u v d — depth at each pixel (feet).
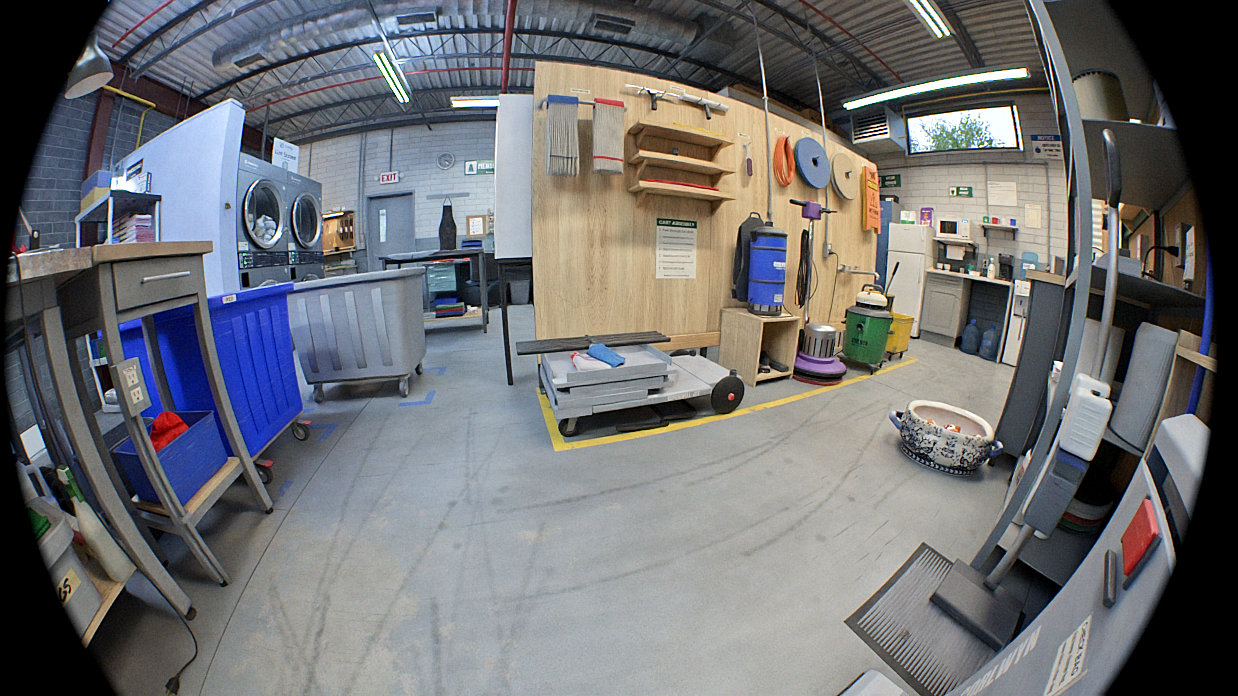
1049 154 3.473
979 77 3.833
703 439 4.372
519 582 2.167
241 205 5.119
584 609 1.958
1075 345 0.797
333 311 4.594
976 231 7.625
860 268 8.410
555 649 1.612
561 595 2.076
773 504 2.980
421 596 1.865
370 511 2.665
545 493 3.308
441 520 2.748
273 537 1.888
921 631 1.137
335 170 13.048
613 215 5.712
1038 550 0.884
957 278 7.890
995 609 0.833
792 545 2.399
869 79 8.873
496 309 15.906
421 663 1.316
